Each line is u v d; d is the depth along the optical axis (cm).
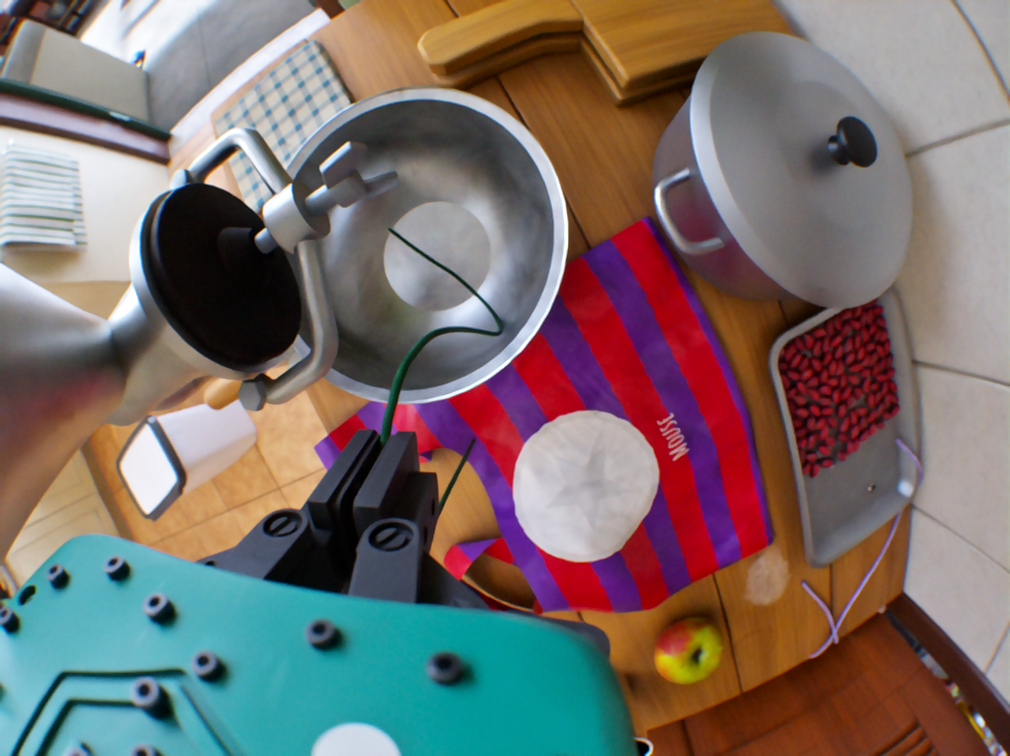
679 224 25.9
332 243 29.1
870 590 33.1
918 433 27.3
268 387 14.7
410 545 7.3
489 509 35.1
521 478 33.2
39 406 7.3
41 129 48.2
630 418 31.8
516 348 23.0
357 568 6.6
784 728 33.0
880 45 14.3
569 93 28.6
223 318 12.4
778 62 15.7
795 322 29.8
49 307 8.5
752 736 35.5
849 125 13.5
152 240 10.2
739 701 42.6
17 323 6.3
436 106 22.0
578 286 29.9
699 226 23.1
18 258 46.5
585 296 29.8
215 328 12.0
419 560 7.1
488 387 31.7
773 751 30.6
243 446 117.9
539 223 26.4
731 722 39.7
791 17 21.2
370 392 24.4
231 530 135.4
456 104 21.3
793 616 34.4
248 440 120.3
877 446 30.3
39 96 41.9
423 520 9.3
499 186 28.0
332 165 11.5
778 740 31.8
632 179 29.4
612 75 26.2
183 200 11.7
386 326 31.0
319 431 123.1
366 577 6.4
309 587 7.7
